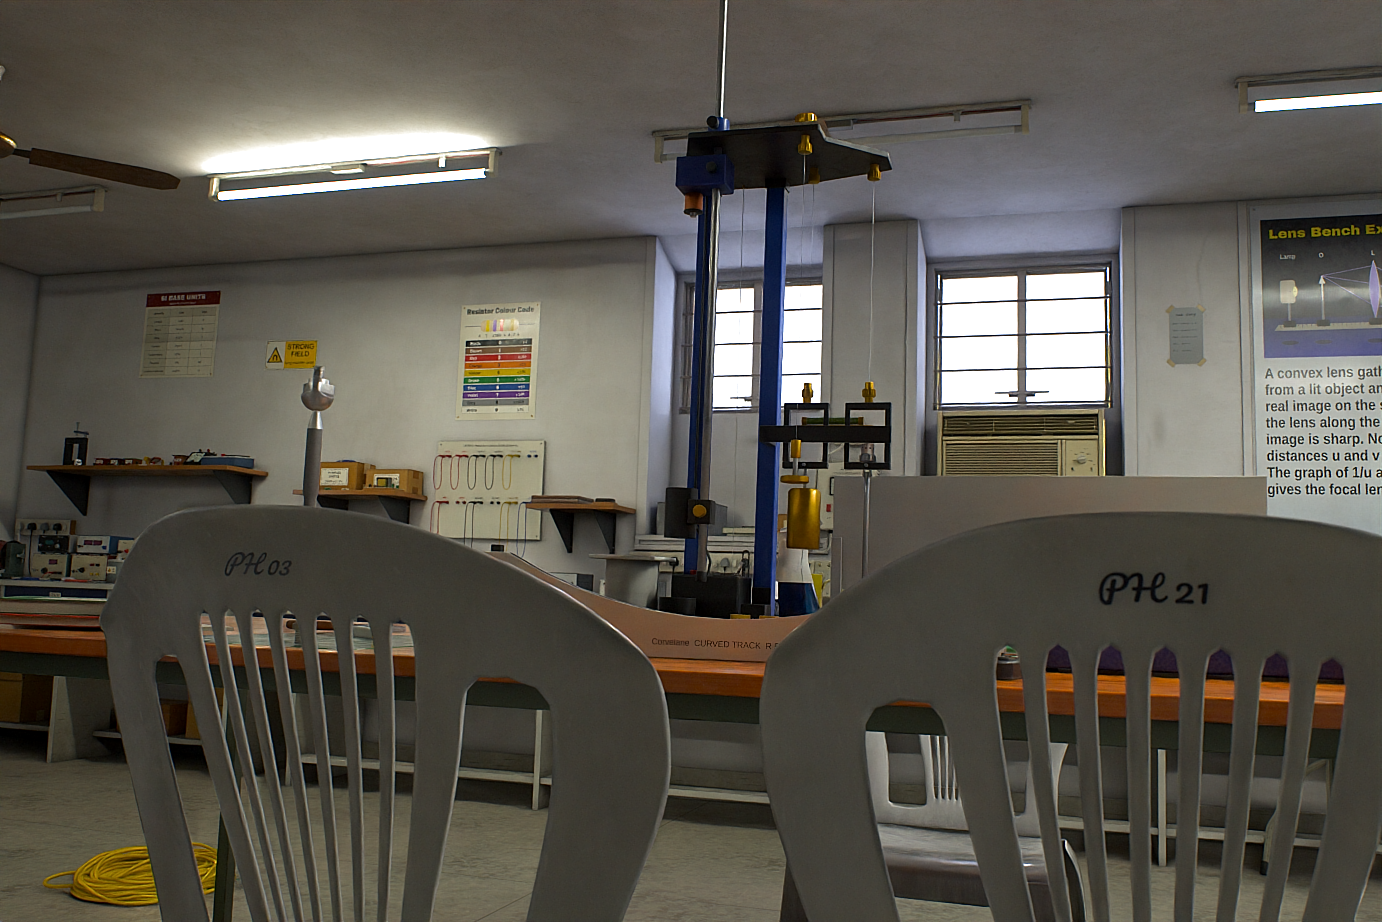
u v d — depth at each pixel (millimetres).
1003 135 4064
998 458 4839
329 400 1300
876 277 5011
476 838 4019
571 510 5133
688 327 5618
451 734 779
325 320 5806
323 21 3399
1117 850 4157
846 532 1585
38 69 3769
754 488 5367
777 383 1507
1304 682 603
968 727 671
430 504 5508
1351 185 4400
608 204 4928
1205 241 4635
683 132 4112
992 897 681
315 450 1292
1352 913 622
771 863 3791
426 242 5550
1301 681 603
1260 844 4317
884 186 4605
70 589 5291
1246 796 619
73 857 3506
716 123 1409
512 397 5448
